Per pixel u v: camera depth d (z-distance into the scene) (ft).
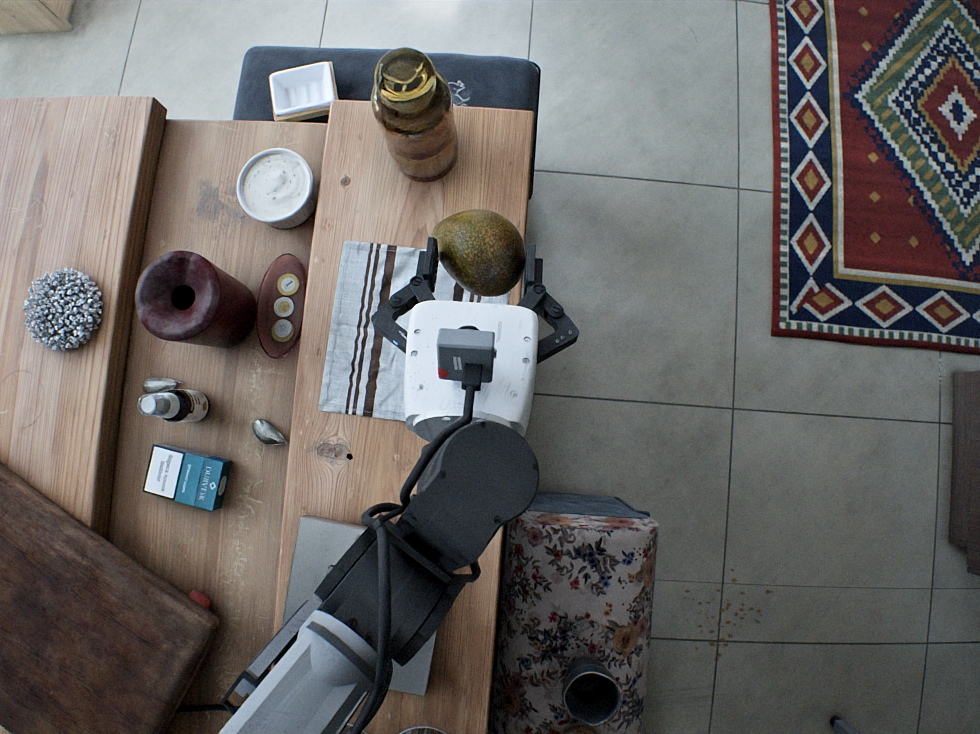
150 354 2.108
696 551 4.576
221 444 2.072
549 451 4.668
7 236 2.043
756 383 4.708
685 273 4.806
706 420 4.682
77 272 1.992
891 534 4.570
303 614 1.399
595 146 4.925
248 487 2.055
